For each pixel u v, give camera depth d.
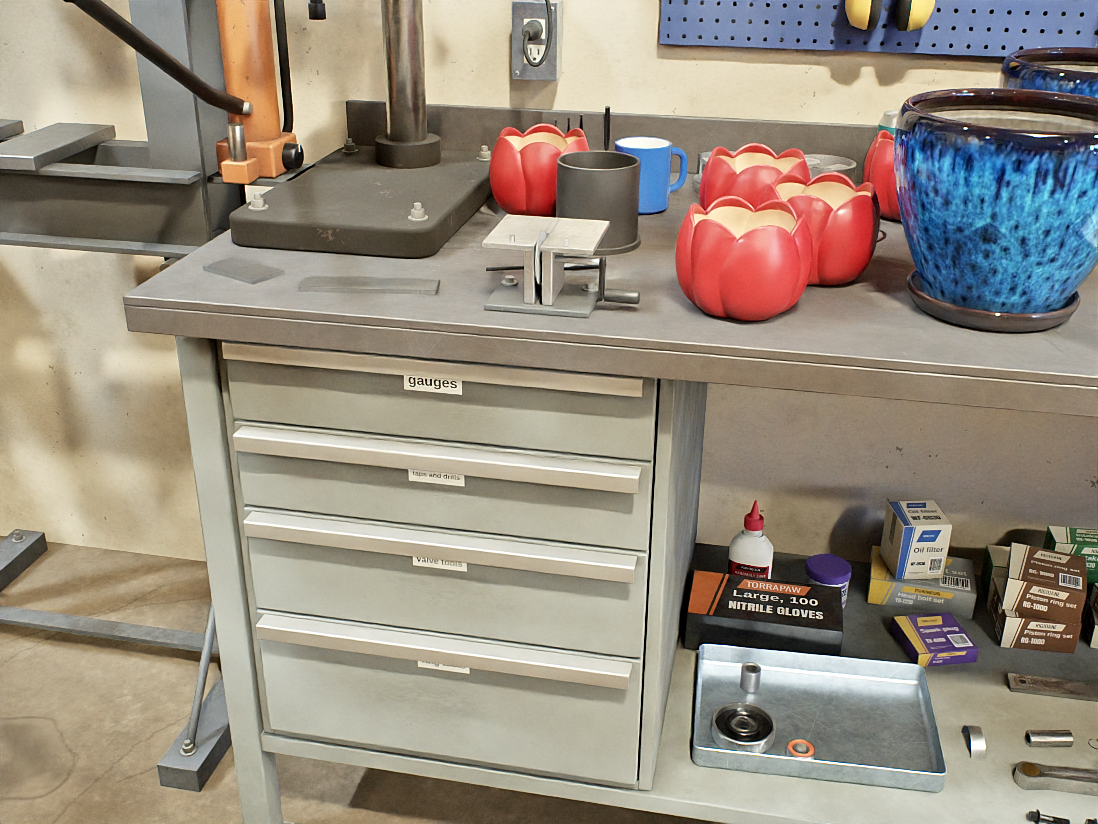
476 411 1.357
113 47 2.036
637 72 1.871
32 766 1.915
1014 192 1.144
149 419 2.353
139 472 2.415
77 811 1.825
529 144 1.575
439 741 1.583
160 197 1.693
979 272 1.214
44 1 2.027
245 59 1.616
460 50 1.914
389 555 1.469
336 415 1.399
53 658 2.174
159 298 1.334
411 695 1.559
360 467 1.423
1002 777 1.600
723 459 2.128
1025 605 1.840
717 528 2.190
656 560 1.413
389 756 1.631
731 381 1.231
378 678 1.558
